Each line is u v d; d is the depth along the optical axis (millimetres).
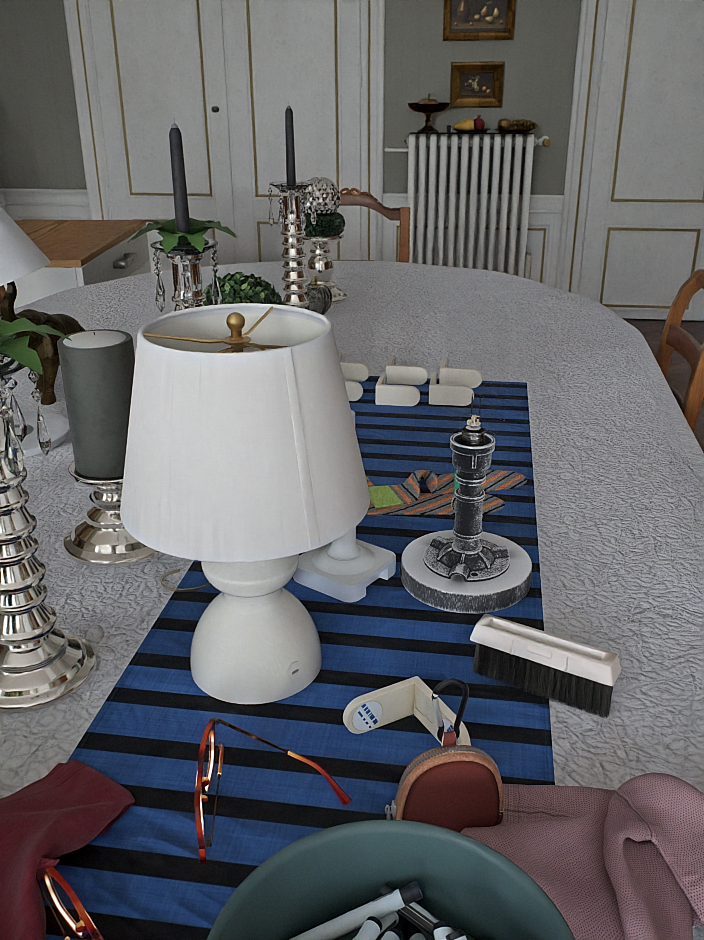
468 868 569
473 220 4657
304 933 575
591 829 675
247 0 4583
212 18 4647
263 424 693
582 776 749
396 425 1487
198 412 689
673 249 4760
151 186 5067
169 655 907
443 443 1414
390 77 4628
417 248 4765
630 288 4878
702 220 4675
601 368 1753
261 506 706
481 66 4497
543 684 838
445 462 1346
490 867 556
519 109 4593
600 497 1231
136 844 685
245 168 4937
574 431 1456
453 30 4481
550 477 1295
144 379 715
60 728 810
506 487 1257
